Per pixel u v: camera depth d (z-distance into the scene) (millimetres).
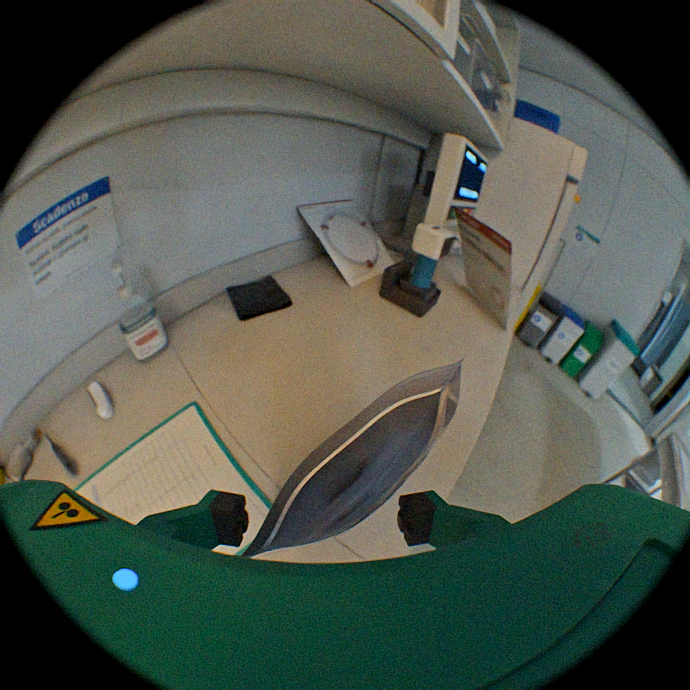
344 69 210
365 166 631
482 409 376
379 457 205
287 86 251
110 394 288
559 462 1185
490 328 556
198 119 224
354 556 210
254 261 541
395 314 535
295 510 112
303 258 669
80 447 202
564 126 787
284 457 289
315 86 284
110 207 207
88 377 295
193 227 380
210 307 484
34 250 100
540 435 1349
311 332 460
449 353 466
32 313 140
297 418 332
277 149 399
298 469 83
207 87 159
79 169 106
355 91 334
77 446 200
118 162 166
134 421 271
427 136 655
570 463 1171
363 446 151
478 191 608
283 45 111
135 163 195
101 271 257
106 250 245
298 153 445
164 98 124
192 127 229
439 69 154
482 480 1124
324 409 348
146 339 324
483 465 1192
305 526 173
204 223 395
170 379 340
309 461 89
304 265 658
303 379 381
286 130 375
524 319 2295
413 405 147
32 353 157
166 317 421
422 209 854
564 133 845
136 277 332
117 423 259
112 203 207
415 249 463
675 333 1202
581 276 1573
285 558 198
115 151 145
